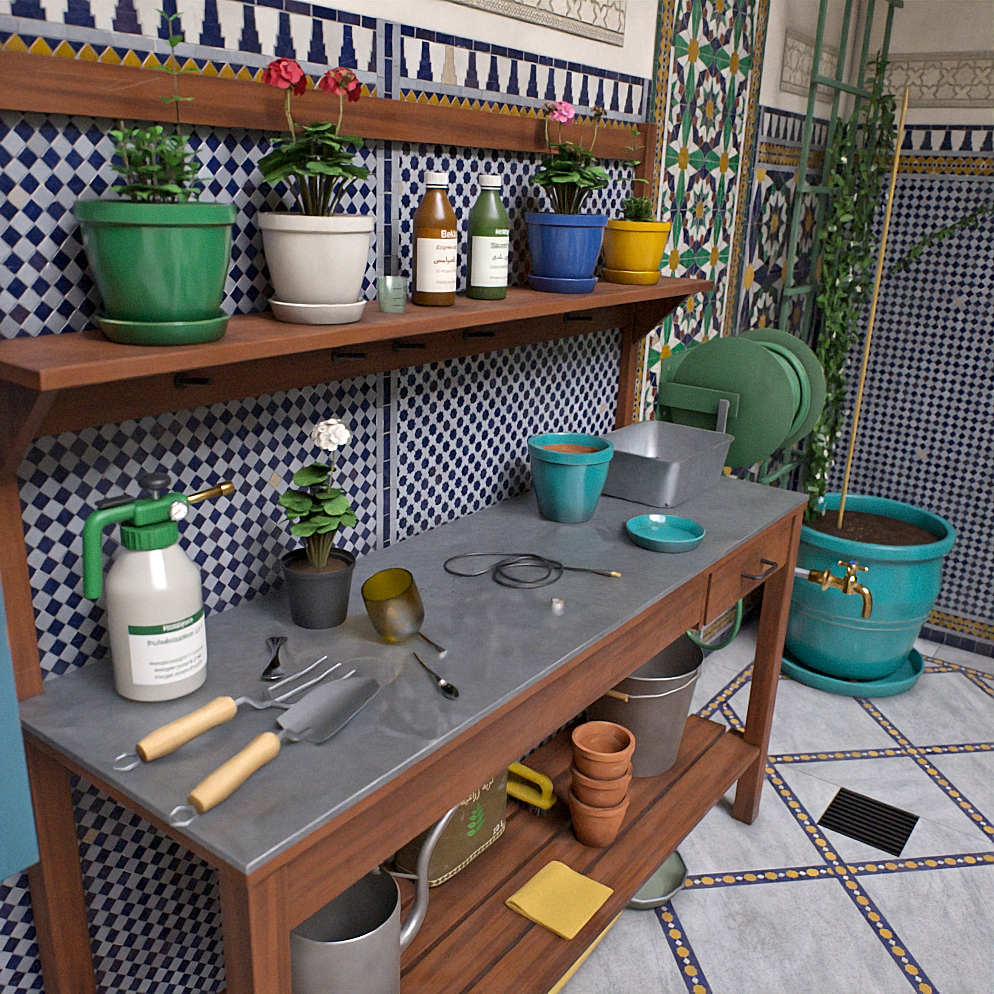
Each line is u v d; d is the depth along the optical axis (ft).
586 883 5.982
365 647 4.481
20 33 3.421
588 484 6.089
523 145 5.833
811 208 10.183
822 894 7.045
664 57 7.067
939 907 6.953
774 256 9.634
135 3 3.741
